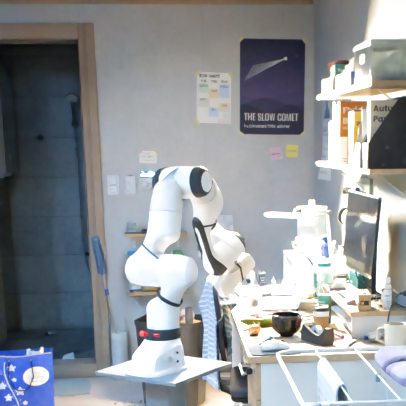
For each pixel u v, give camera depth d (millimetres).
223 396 5707
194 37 5806
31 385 4975
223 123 5930
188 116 5910
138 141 5917
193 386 5406
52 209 7560
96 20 5732
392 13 3842
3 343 7304
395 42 3368
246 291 4702
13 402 4975
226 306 4080
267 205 6083
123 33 5763
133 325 6183
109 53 5782
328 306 3927
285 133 5988
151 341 3241
